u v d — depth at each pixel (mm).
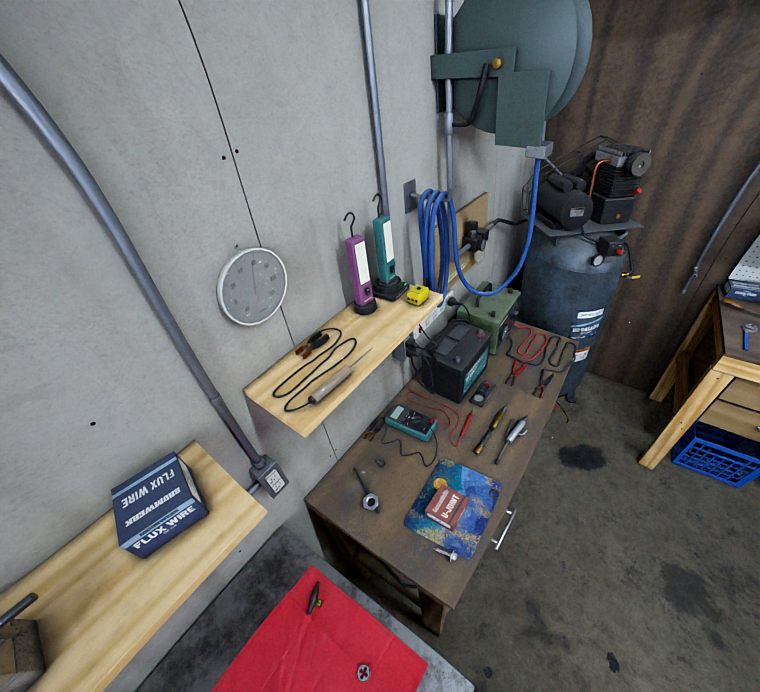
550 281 1622
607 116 1554
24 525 456
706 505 1683
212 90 469
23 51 332
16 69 332
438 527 947
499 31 740
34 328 395
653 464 1835
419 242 1122
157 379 552
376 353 770
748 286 1533
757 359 1247
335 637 757
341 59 629
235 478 781
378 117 741
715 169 1434
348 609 802
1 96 329
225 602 827
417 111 880
